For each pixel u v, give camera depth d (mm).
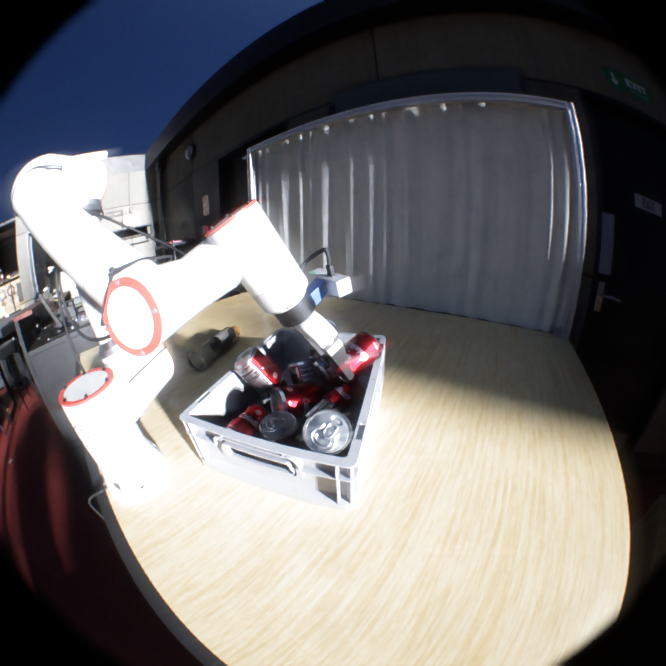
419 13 593
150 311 183
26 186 110
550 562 146
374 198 1135
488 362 690
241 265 286
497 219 864
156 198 3066
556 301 799
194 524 268
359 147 1077
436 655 81
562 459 312
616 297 707
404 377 658
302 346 687
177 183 2506
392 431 476
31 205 121
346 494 315
